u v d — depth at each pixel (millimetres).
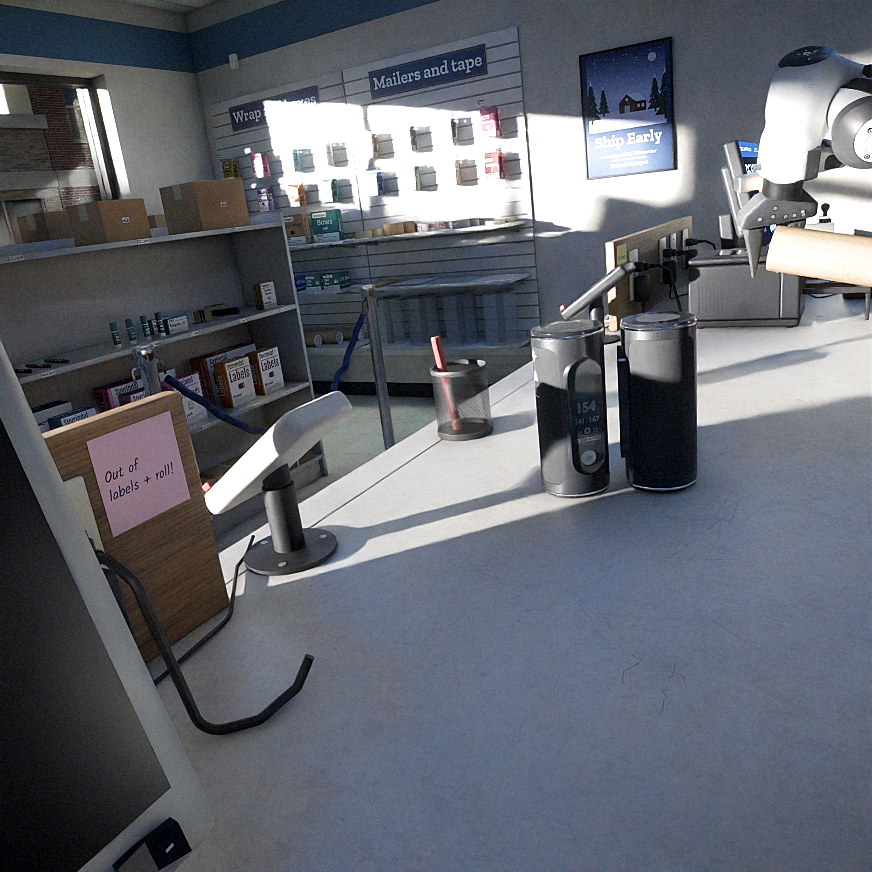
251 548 738
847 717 421
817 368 1146
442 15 4027
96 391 2807
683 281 2207
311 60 4534
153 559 565
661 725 435
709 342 1414
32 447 223
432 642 550
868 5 3075
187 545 594
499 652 527
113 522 531
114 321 2928
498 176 4048
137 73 4617
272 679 528
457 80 4085
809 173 1079
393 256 4690
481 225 4196
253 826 398
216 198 3000
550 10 3737
